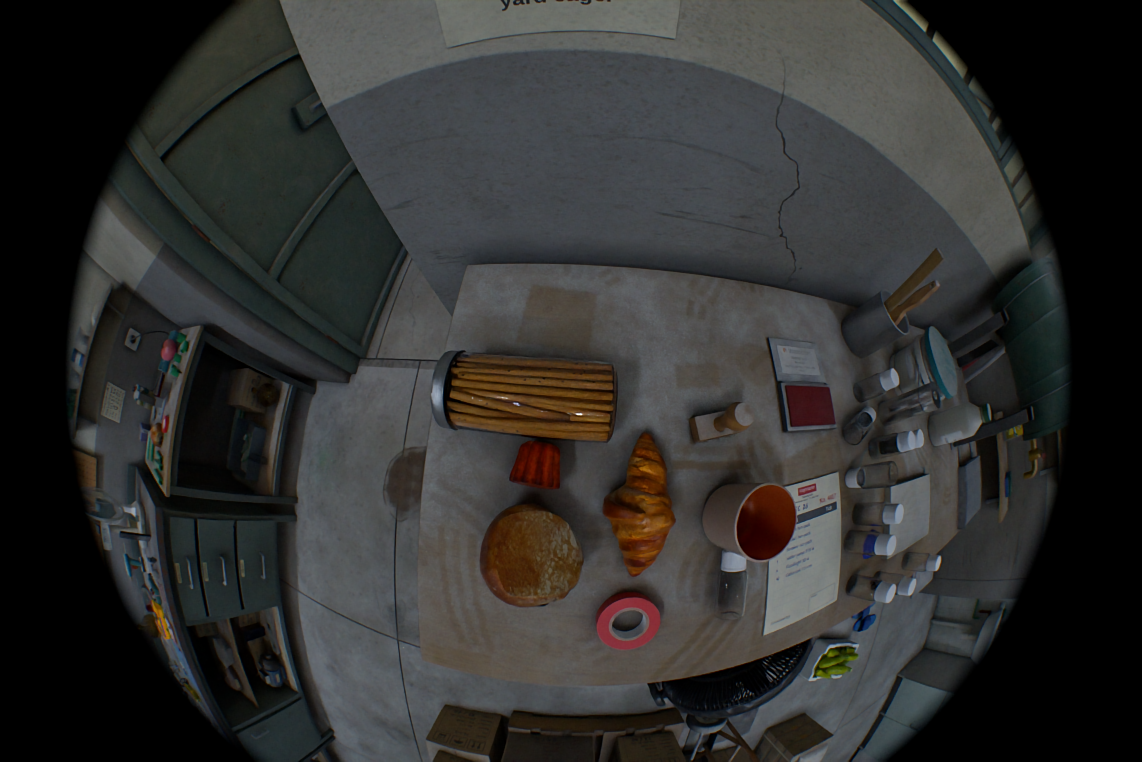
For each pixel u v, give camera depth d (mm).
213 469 723
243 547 573
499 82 173
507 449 313
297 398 1214
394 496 1060
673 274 399
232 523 556
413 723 583
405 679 713
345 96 146
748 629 223
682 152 237
